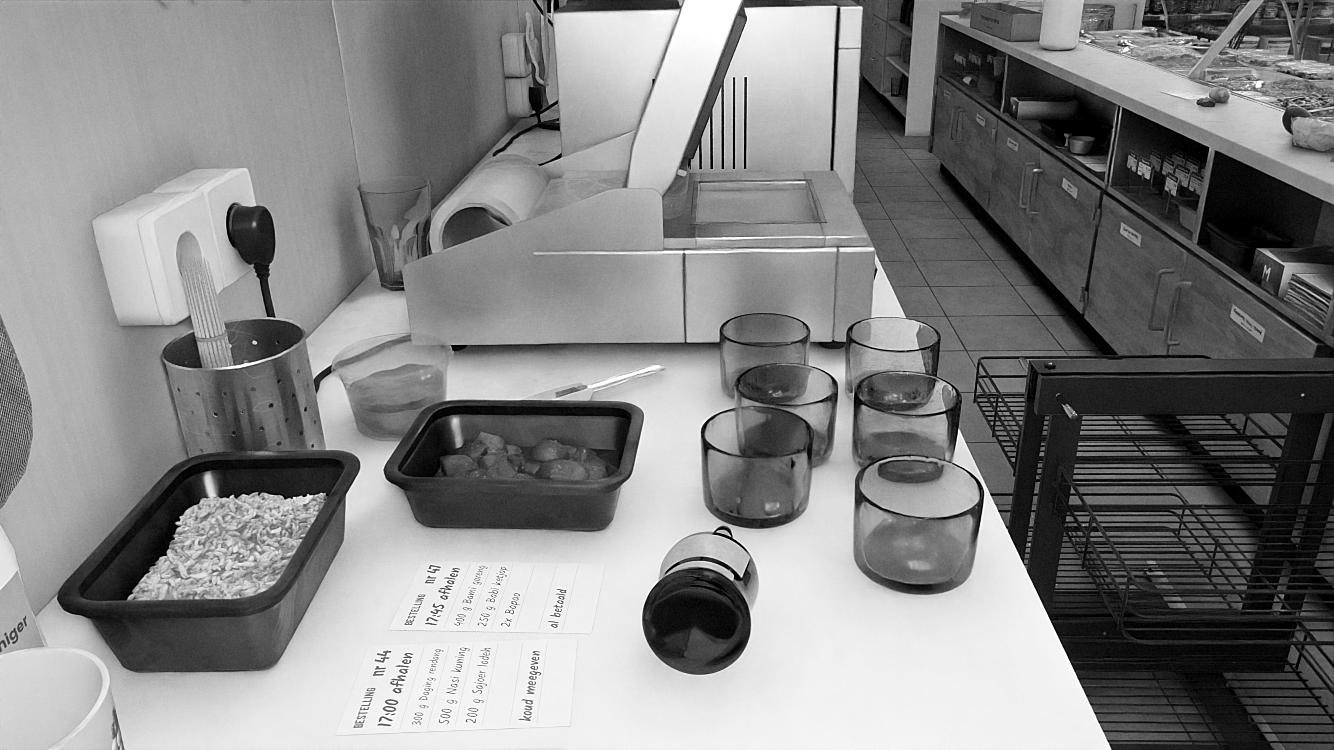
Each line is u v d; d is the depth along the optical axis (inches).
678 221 40.80
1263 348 85.21
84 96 28.17
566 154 53.29
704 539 23.98
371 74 51.61
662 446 33.56
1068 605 80.10
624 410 31.73
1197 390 62.30
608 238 38.54
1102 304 120.86
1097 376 62.26
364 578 27.15
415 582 26.91
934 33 243.91
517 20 89.51
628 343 41.82
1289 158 82.98
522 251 38.90
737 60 50.96
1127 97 112.43
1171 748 66.23
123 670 23.99
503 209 40.35
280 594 22.43
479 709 22.49
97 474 28.67
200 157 34.48
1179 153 115.34
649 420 35.33
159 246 28.75
